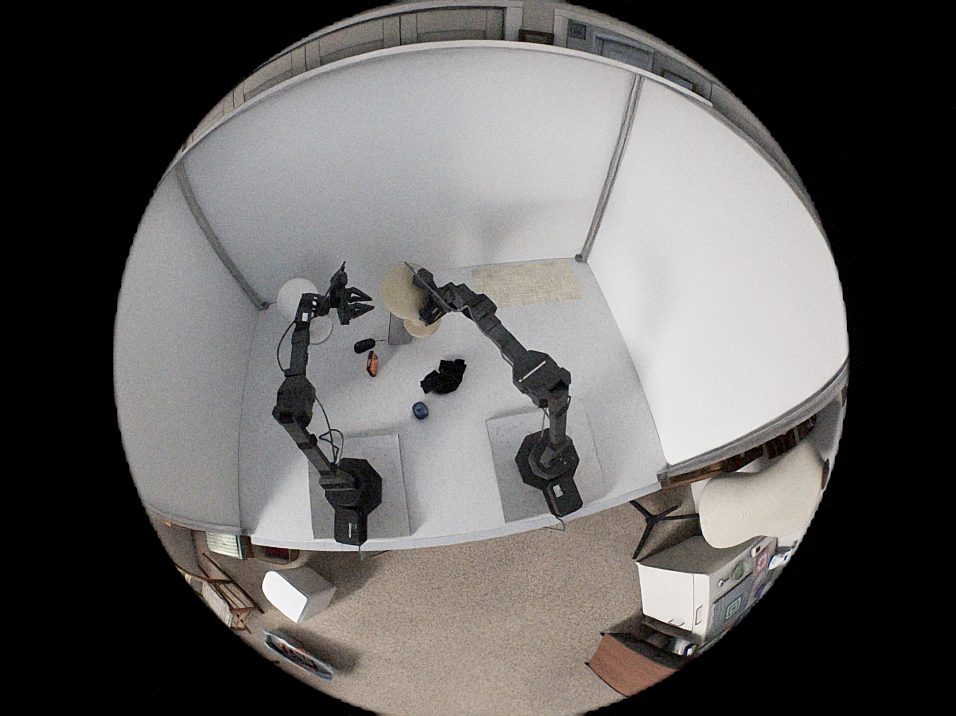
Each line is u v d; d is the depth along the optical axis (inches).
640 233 37.90
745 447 22.51
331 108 24.64
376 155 32.53
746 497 29.39
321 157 30.31
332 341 47.27
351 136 29.06
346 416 41.60
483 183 39.86
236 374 41.04
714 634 22.43
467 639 50.56
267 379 43.76
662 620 40.75
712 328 27.94
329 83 21.35
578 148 35.70
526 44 13.49
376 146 31.36
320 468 28.85
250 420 40.32
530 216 46.64
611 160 37.43
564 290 52.74
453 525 35.38
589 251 54.13
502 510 36.41
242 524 32.40
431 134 31.58
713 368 28.53
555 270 54.94
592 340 48.21
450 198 41.31
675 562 46.42
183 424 25.92
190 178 22.26
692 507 64.33
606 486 37.68
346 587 55.14
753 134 23.37
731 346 25.28
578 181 41.09
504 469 38.27
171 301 25.01
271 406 41.66
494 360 46.21
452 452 39.84
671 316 35.18
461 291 30.38
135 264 14.94
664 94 21.76
